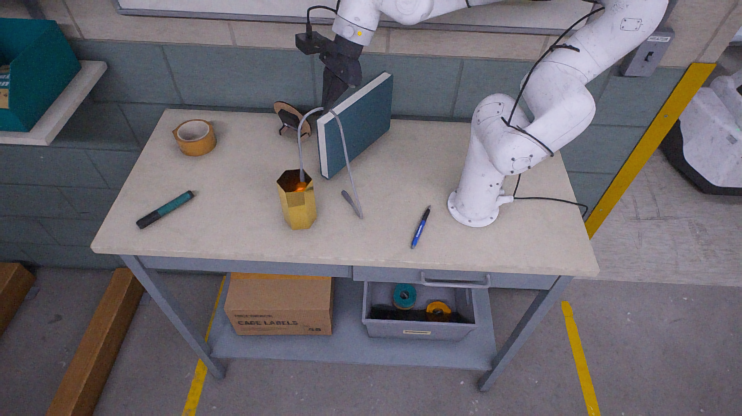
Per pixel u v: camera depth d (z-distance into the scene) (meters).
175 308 1.289
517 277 1.057
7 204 1.695
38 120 1.004
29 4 1.050
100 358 1.697
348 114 1.029
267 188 1.092
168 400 1.705
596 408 1.734
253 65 1.174
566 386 1.785
